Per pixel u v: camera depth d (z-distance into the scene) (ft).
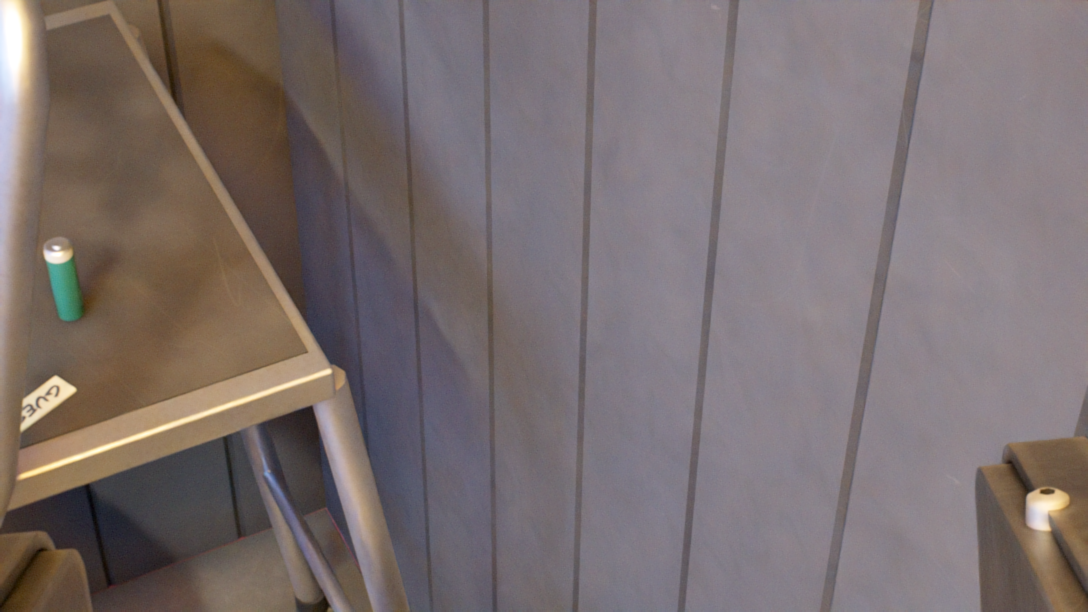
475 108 3.801
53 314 3.586
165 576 5.908
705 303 3.137
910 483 2.713
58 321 3.574
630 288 3.387
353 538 3.910
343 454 3.700
